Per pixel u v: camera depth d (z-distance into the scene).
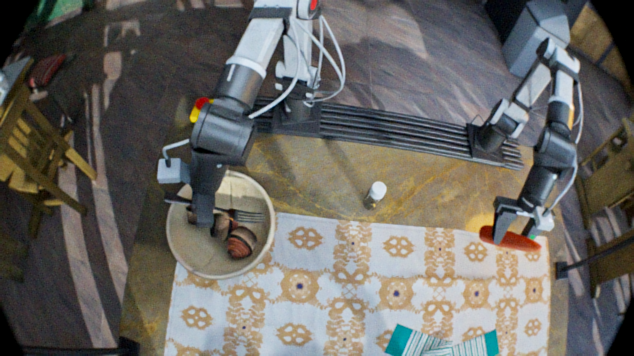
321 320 0.640
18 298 1.109
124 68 1.890
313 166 0.795
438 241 0.728
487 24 2.437
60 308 1.159
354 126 0.826
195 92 1.786
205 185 0.441
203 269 0.619
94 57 1.968
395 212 0.755
